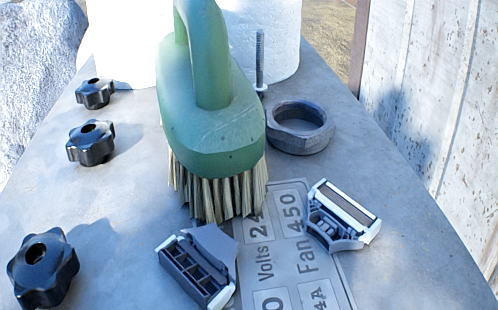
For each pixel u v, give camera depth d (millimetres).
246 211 175
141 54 295
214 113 162
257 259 155
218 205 170
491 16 456
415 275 144
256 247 161
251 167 156
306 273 148
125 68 299
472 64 534
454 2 561
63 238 143
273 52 295
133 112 273
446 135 644
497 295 473
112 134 225
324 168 209
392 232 165
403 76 802
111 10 275
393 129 877
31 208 182
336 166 211
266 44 290
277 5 278
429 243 158
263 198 183
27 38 1402
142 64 299
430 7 646
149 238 166
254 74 300
